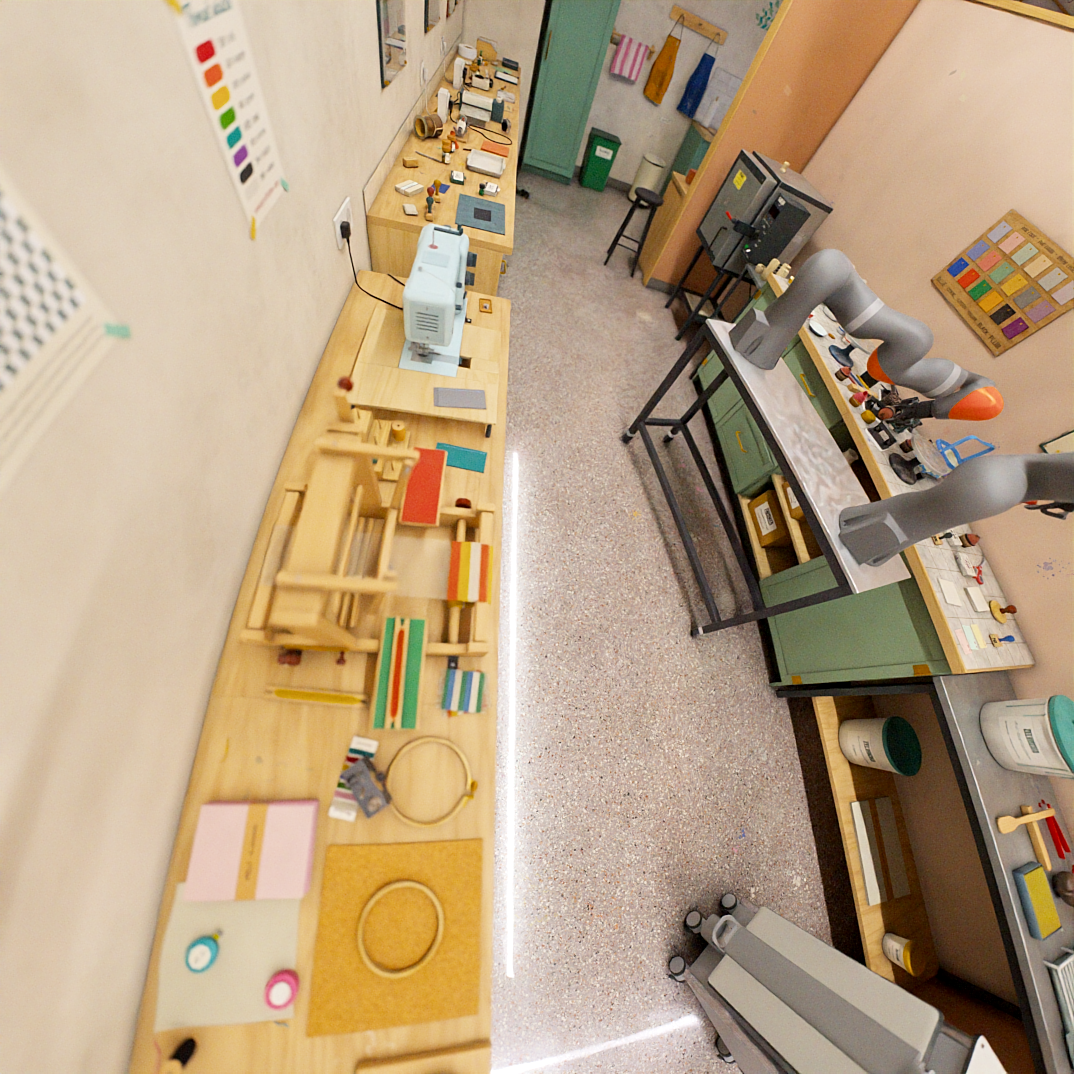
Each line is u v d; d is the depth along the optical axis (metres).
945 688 1.116
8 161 0.242
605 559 1.899
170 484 0.505
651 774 1.520
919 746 1.395
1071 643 1.085
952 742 1.091
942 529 0.922
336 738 0.667
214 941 0.491
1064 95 1.065
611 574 1.872
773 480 1.970
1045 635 1.155
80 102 0.284
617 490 2.107
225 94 0.463
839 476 1.283
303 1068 0.460
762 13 2.759
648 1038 1.118
